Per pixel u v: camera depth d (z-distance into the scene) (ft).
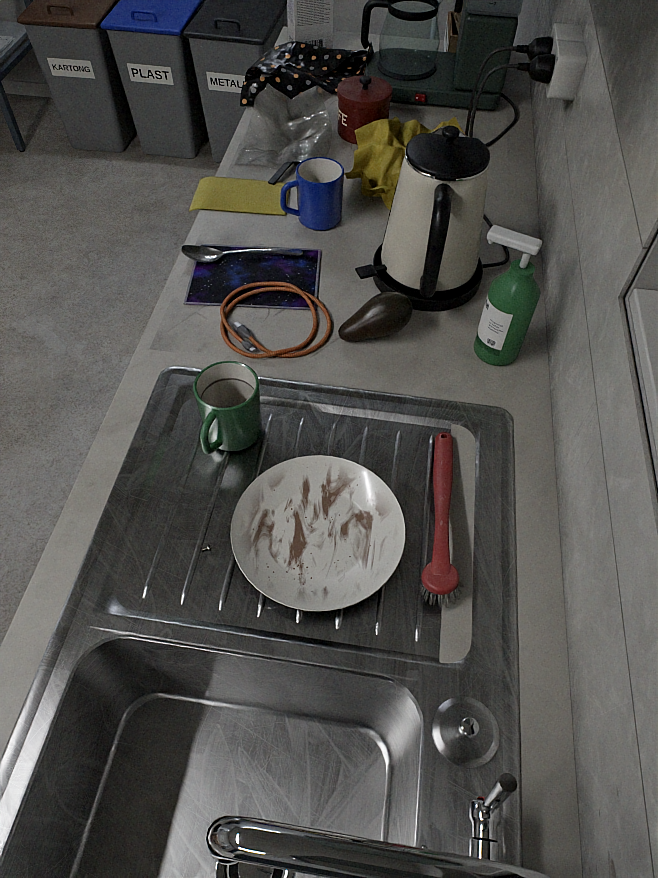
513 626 2.358
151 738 2.640
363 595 2.374
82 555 2.507
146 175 9.213
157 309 3.328
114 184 9.068
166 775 2.561
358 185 4.018
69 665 2.252
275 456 2.815
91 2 8.401
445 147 2.927
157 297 7.711
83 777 2.390
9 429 6.519
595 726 1.978
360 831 2.460
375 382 3.061
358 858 1.191
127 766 2.577
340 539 2.558
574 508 2.459
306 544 2.542
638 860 1.599
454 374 3.100
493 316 2.914
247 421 2.673
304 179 3.498
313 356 3.153
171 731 2.657
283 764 2.592
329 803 2.514
